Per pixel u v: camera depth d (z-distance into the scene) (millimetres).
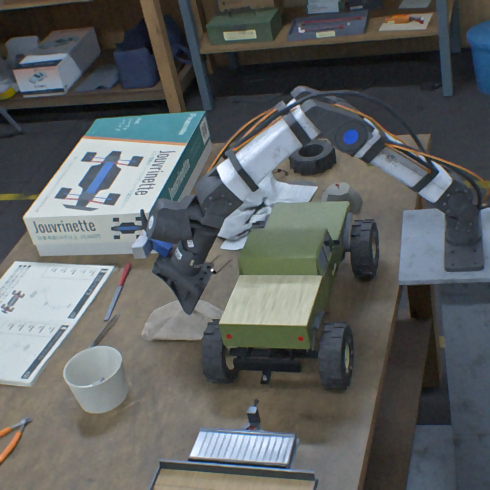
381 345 1558
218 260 1870
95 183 2027
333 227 1640
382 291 1680
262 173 1533
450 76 3813
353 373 1515
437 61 4188
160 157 2069
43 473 1465
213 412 1504
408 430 2040
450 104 3816
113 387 1536
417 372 2186
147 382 1599
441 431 2331
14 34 4854
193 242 1578
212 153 2266
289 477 1278
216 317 1712
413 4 4010
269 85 4336
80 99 4312
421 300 2317
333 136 1500
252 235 1575
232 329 1447
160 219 1543
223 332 1457
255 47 3982
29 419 1574
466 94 3862
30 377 1660
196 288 1619
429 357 2423
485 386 1865
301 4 4325
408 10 3969
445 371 2524
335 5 4107
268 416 1471
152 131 2191
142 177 2007
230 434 1358
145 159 2076
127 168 2056
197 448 1347
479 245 1686
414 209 1882
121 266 1923
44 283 1918
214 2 4438
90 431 1524
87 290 1865
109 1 4587
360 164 2078
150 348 1676
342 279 1734
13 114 4665
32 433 1549
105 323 1767
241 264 1533
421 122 3737
